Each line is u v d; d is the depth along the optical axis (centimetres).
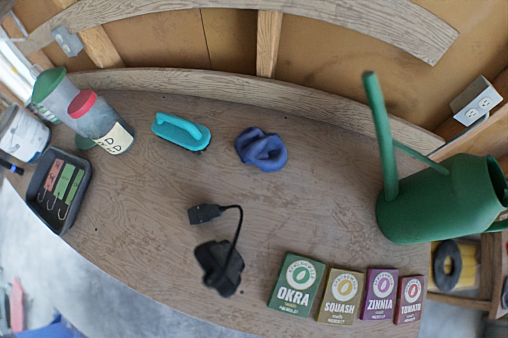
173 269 29.9
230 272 20.9
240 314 27.3
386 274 28.8
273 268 30.8
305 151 40.5
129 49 43.6
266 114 44.4
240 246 32.3
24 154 31.7
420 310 24.8
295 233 33.4
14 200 107.7
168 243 31.8
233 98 44.3
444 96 31.1
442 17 16.3
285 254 31.7
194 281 29.3
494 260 30.1
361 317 26.0
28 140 31.6
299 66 41.4
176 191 36.0
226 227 33.6
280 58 40.6
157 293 27.8
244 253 31.8
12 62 44.4
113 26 34.7
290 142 41.3
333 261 31.3
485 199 12.7
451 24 16.3
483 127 24.4
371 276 28.8
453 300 41.0
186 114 44.1
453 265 72.0
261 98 42.0
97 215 32.9
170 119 33.4
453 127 33.8
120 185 36.0
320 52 35.8
